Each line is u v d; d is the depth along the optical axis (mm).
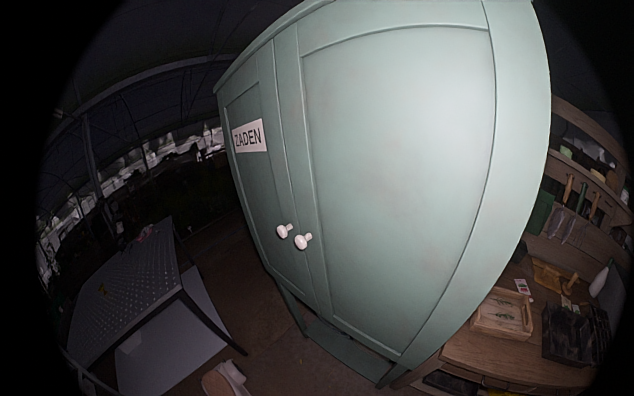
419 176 172
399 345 351
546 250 398
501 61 54
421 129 147
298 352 1075
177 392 557
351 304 398
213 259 1997
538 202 386
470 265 161
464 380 539
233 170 503
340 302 430
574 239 234
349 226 280
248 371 907
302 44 160
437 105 124
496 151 100
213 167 7436
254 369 928
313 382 878
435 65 102
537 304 289
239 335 1162
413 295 253
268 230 525
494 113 90
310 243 370
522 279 400
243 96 307
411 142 160
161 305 490
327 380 889
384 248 252
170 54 774
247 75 255
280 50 183
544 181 1341
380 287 298
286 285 654
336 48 148
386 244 246
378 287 302
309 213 322
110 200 537
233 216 3001
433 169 158
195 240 2409
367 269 299
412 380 548
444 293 202
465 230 159
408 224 208
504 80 63
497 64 59
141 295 463
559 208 294
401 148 171
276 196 393
